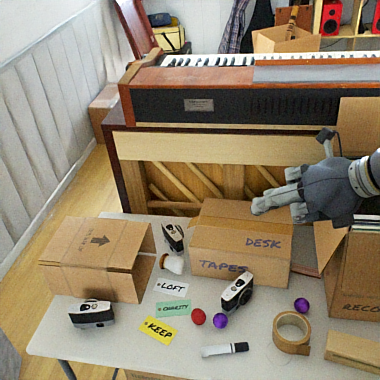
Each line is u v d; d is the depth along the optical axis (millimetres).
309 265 1235
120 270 1278
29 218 2515
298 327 1071
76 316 1083
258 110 1159
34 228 2555
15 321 2039
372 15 4017
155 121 1251
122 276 1089
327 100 1102
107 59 3546
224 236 1180
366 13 4016
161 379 1475
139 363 1029
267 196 664
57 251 1150
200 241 1172
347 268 920
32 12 2465
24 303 2124
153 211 1614
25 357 1875
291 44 3478
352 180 580
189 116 1216
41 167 2617
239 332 1074
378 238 875
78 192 2869
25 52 2388
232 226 1209
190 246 1160
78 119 3078
